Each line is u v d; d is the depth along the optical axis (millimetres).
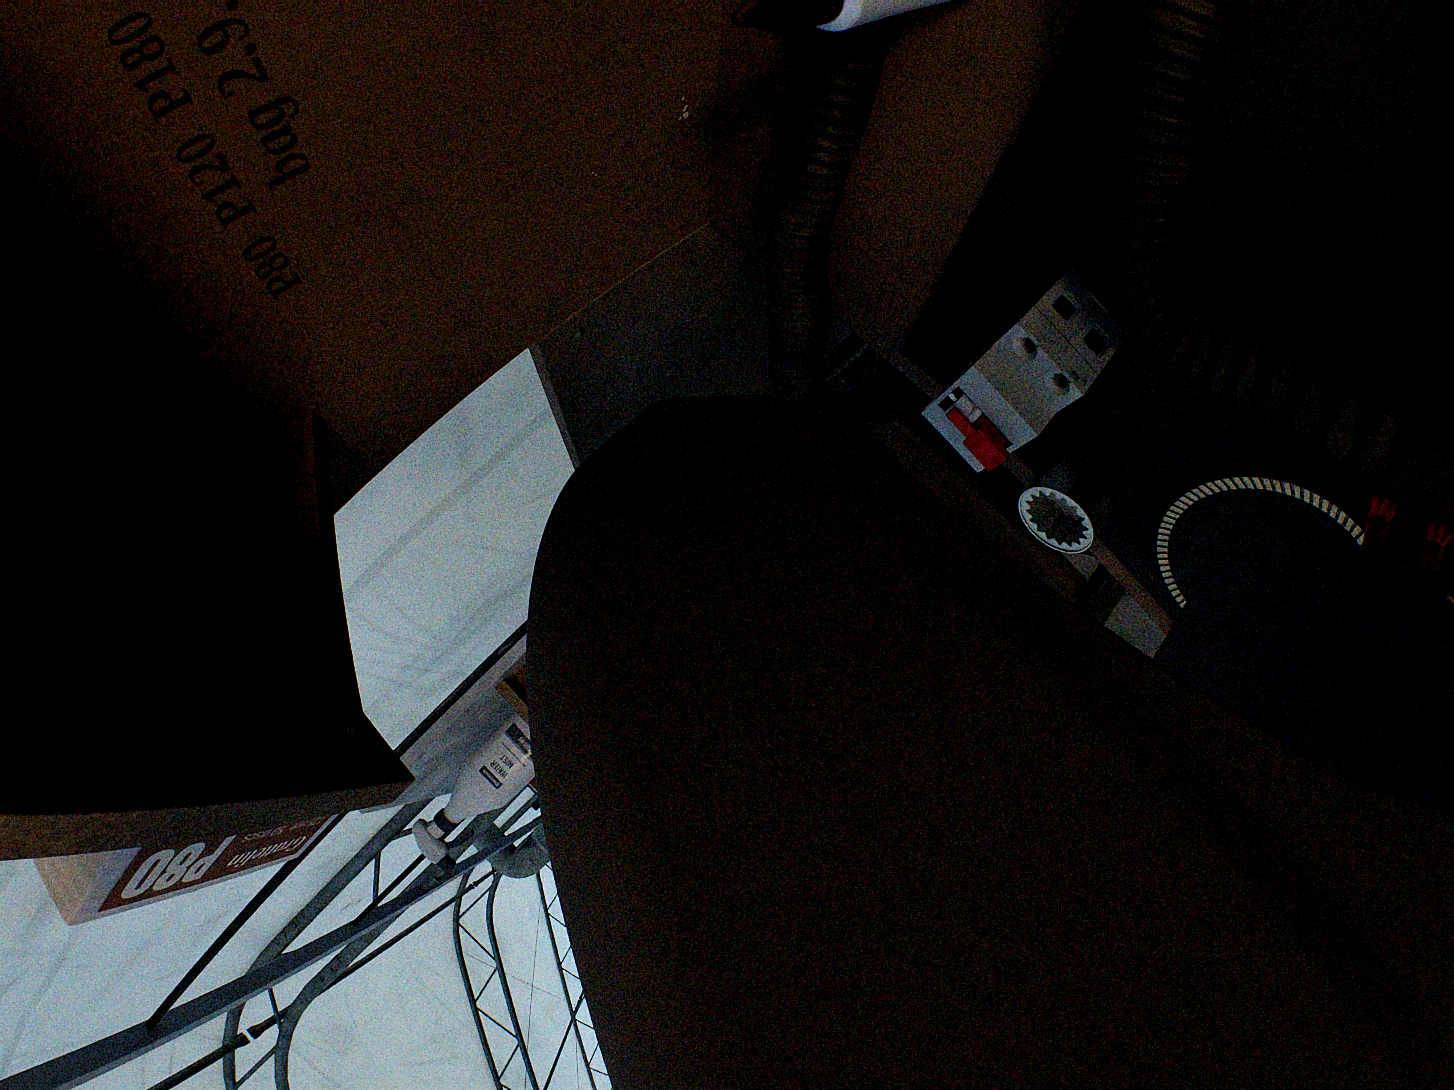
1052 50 147
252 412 209
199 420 187
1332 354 120
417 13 134
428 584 1228
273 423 223
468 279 258
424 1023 4149
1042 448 299
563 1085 6804
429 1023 4231
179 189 118
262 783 146
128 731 105
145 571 157
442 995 4662
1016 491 669
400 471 890
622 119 245
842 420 59
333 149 155
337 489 289
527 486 1274
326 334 215
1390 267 104
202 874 146
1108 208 152
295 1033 2515
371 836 2219
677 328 457
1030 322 198
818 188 243
